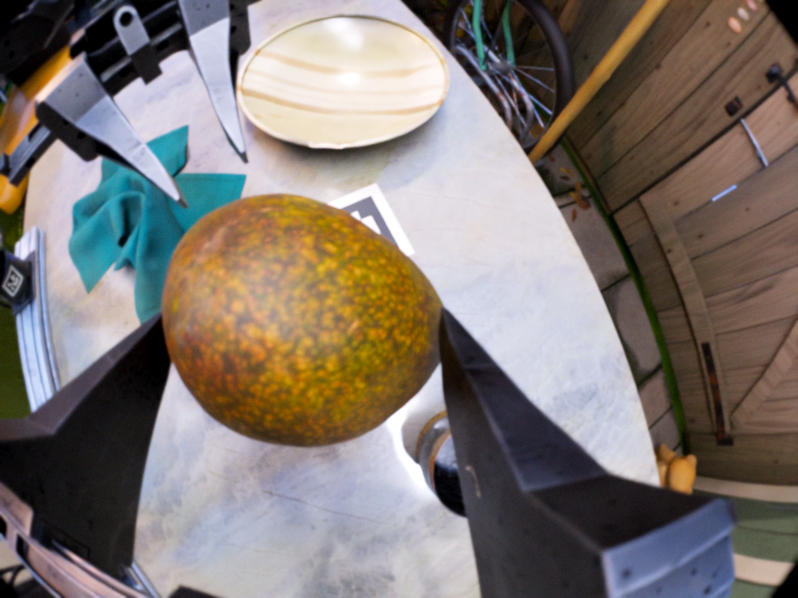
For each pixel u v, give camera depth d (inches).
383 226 14.52
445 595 11.72
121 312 12.68
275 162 14.66
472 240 14.80
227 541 11.35
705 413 37.78
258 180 14.42
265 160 14.63
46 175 13.32
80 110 2.93
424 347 3.73
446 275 14.39
